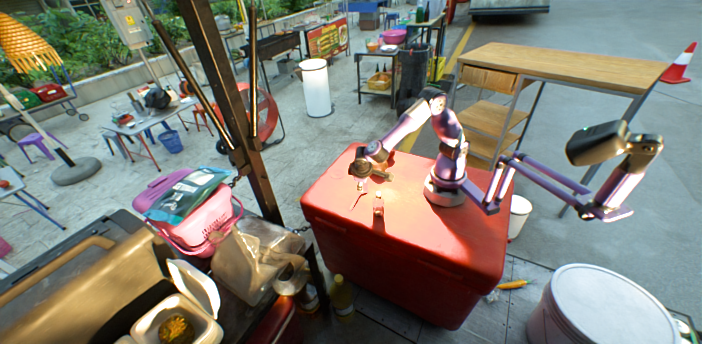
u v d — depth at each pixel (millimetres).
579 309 835
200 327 651
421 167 1118
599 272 918
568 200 508
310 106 3543
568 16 6538
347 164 1189
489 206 797
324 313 1213
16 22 582
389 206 963
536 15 6979
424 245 820
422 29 3765
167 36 650
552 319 881
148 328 645
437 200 929
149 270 717
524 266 1305
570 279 910
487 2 6190
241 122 757
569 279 910
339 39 5382
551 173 587
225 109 734
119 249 652
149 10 624
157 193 877
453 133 761
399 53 3100
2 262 1722
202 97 722
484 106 2396
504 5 6065
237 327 706
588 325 799
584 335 781
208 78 690
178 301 693
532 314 1056
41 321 546
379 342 1113
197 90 712
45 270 561
